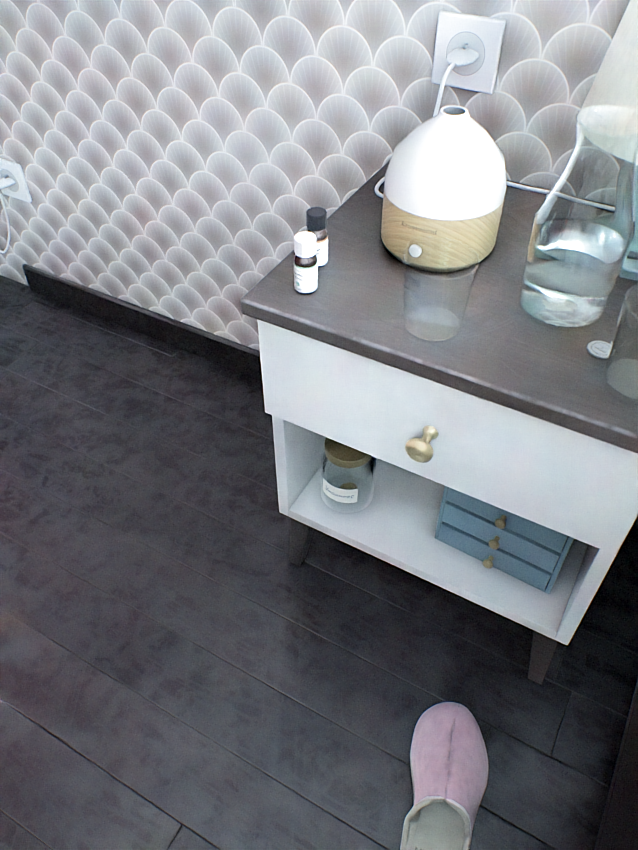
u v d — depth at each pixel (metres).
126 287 1.542
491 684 1.025
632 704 0.854
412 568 0.974
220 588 1.141
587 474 0.678
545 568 0.903
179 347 1.566
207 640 1.078
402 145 0.737
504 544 0.919
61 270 1.627
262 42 1.004
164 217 1.338
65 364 1.533
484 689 1.020
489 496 0.770
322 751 0.962
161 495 1.277
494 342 0.696
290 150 1.097
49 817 0.908
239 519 1.237
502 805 0.913
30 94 1.309
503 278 0.773
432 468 0.788
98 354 1.556
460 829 0.880
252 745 0.969
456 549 0.990
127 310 1.576
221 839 0.889
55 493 1.282
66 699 1.016
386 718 0.993
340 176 1.082
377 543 0.999
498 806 0.913
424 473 0.801
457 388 0.676
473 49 0.859
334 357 0.753
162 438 1.376
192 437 1.377
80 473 1.315
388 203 0.760
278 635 1.083
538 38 0.823
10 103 1.352
